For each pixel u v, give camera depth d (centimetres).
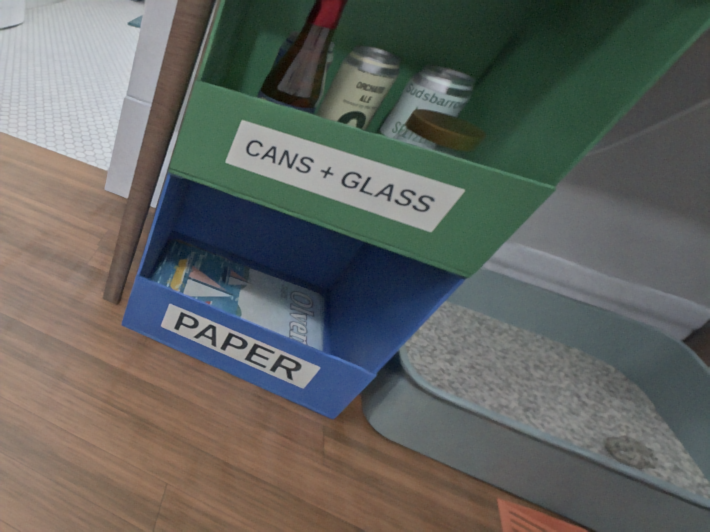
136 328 63.5
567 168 34.9
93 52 171.9
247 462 51.3
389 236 42.6
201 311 57.0
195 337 59.8
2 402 52.0
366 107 54.8
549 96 40.5
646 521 47.8
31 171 94.3
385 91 54.0
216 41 42.5
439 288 45.4
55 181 92.8
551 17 45.2
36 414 51.6
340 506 49.1
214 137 44.3
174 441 51.9
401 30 55.5
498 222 38.4
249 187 45.6
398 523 48.8
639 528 48.7
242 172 45.1
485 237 39.4
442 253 41.5
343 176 41.4
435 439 53.2
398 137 54.4
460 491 53.0
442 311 72.1
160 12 71.6
